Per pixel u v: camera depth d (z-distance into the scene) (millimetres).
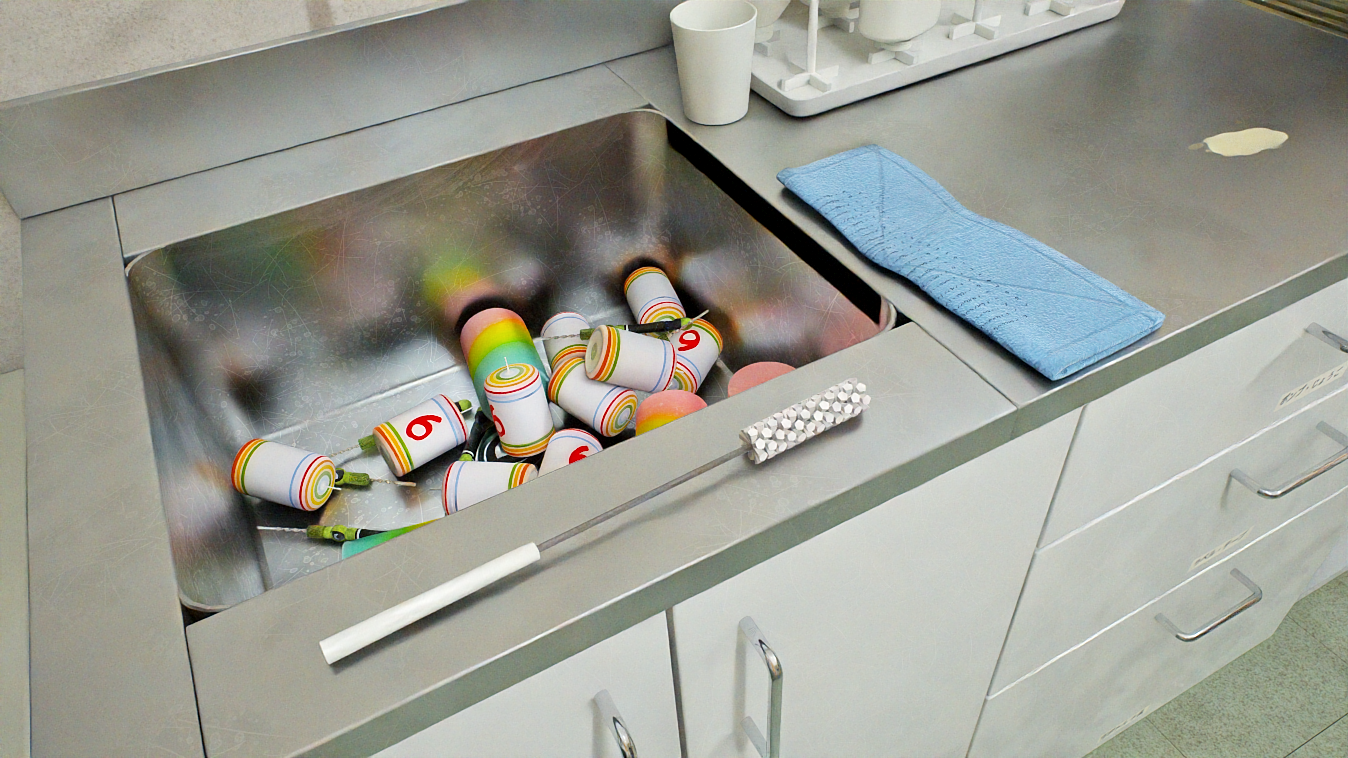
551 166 857
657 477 524
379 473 840
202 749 421
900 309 624
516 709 487
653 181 910
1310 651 1347
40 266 718
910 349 592
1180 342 600
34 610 481
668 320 931
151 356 673
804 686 644
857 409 540
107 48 742
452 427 828
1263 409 753
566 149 854
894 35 847
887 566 597
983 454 571
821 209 701
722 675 576
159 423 607
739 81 803
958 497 588
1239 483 833
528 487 524
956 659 755
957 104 830
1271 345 684
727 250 834
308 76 810
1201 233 666
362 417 895
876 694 717
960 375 572
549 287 938
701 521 499
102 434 576
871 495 526
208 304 778
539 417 809
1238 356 667
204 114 789
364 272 829
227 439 844
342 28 802
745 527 495
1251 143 751
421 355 912
